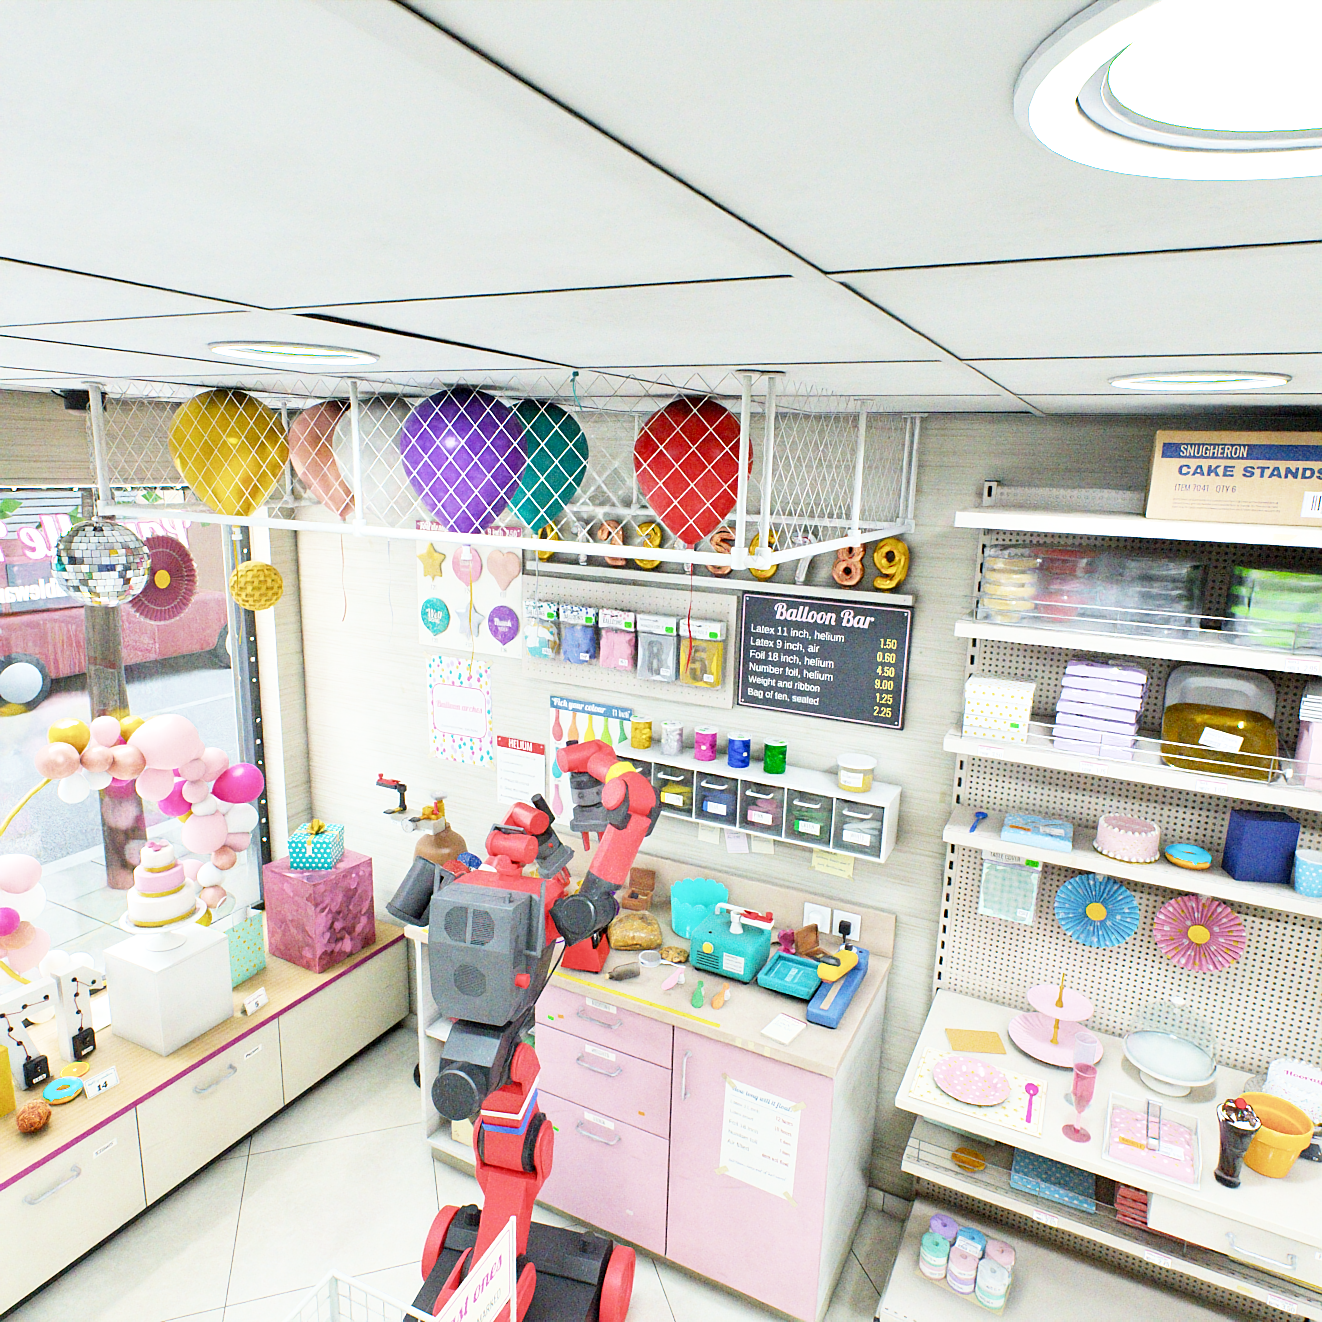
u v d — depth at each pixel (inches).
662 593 115.07
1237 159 16.20
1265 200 18.94
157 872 114.82
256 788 134.16
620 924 109.90
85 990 113.66
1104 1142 81.77
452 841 131.24
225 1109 119.46
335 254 26.91
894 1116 114.22
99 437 86.87
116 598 102.87
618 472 115.63
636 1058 101.79
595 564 119.58
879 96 14.23
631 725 116.48
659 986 102.49
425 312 38.63
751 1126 96.34
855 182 18.59
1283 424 83.74
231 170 19.04
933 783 104.44
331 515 139.19
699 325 39.64
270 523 77.90
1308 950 87.98
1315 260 24.52
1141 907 94.12
